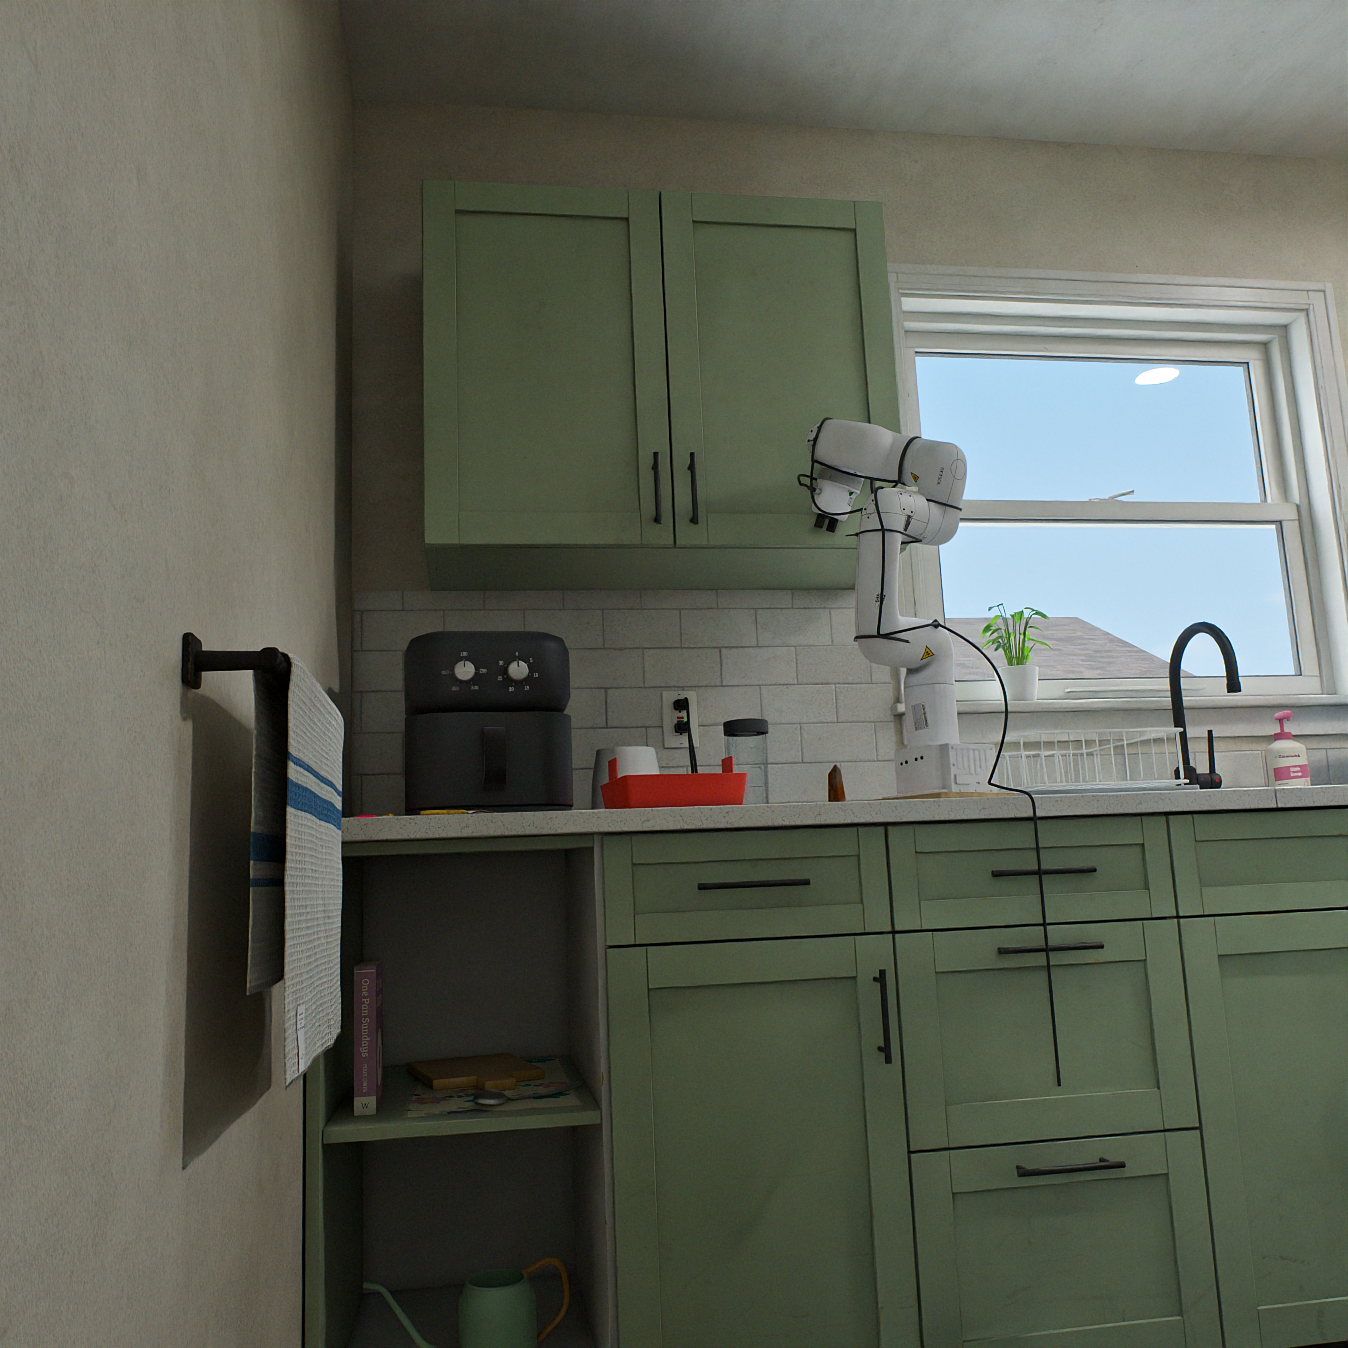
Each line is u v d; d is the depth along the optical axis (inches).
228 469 45.64
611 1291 63.79
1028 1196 67.59
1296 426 110.33
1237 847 73.26
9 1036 23.45
